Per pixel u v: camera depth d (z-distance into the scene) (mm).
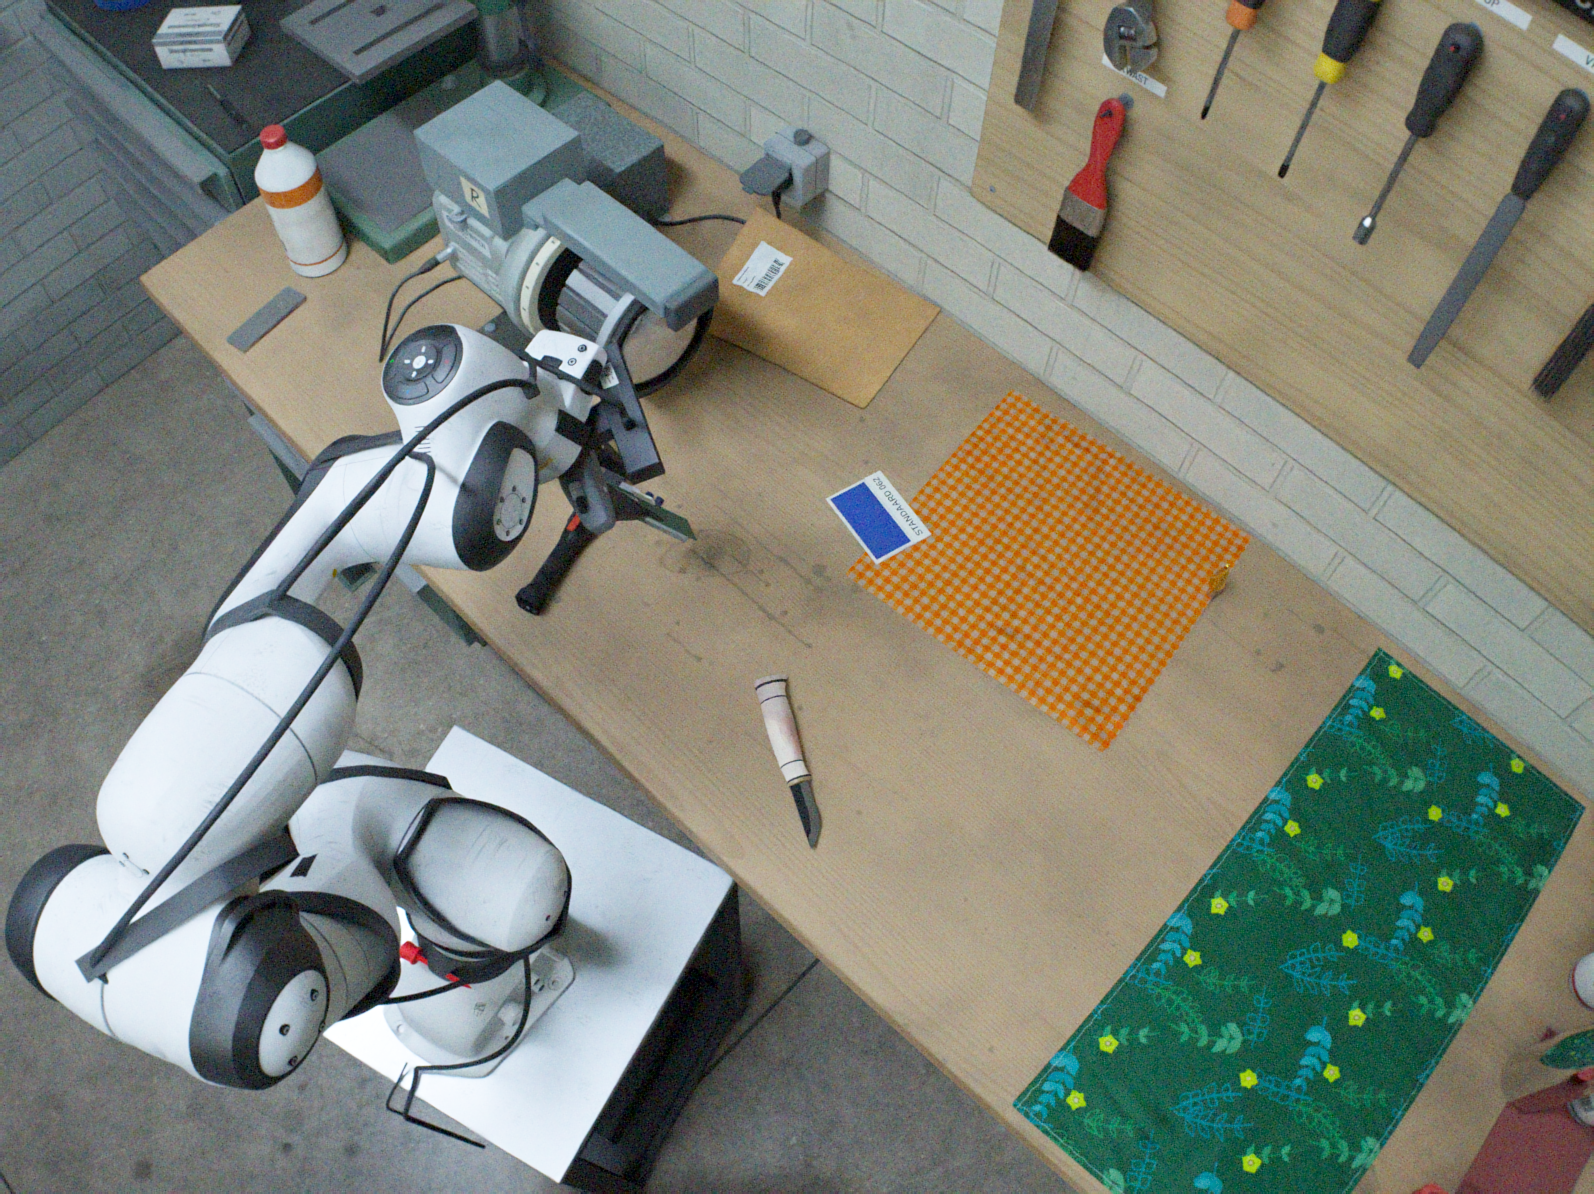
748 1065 2040
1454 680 1395
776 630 1431
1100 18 1133
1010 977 1239
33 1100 1959
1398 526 1312
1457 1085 1174
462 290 1684
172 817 652
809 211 1739
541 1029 1272
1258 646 1426
